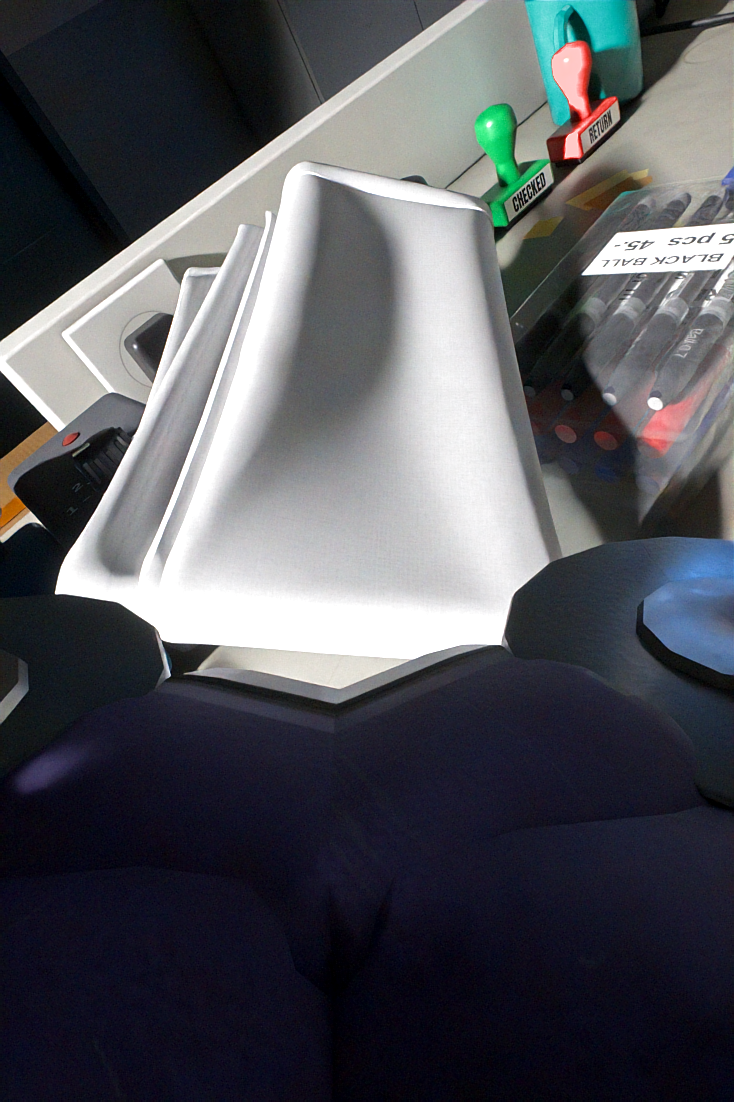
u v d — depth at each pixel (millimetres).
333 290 226
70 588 149
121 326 405
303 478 173
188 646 267
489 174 526
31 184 1853
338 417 190
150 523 166
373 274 243
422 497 179
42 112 1733
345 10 1741
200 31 1920
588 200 416
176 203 2035
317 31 1711
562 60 430
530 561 168
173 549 154
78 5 1711
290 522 164
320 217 253
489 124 403
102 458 252
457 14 517
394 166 506
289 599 153
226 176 462
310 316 211
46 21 1679
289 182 278
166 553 156
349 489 176
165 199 2010
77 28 1726
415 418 198
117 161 1891
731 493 218
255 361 193
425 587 160
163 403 194
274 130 2023
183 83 1936
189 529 156
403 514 174
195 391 205
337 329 214
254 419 178
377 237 260
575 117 458
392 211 274
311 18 1690
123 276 405
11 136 1787
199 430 188
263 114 2002
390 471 183
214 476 165
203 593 151
